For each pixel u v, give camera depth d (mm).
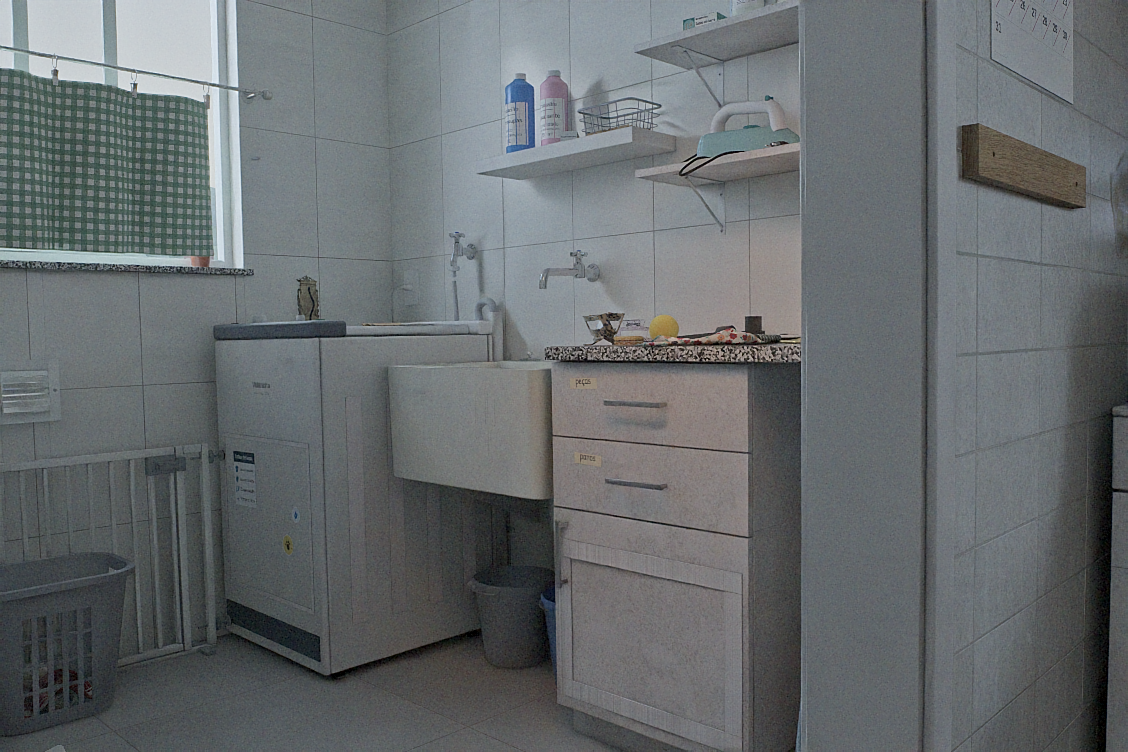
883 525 887
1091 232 1224
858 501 904
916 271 852
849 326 901
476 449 2251
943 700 885
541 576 2746
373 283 3278
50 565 2437
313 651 2490
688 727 1861
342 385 2476
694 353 1783
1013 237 1012
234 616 2811
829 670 935
